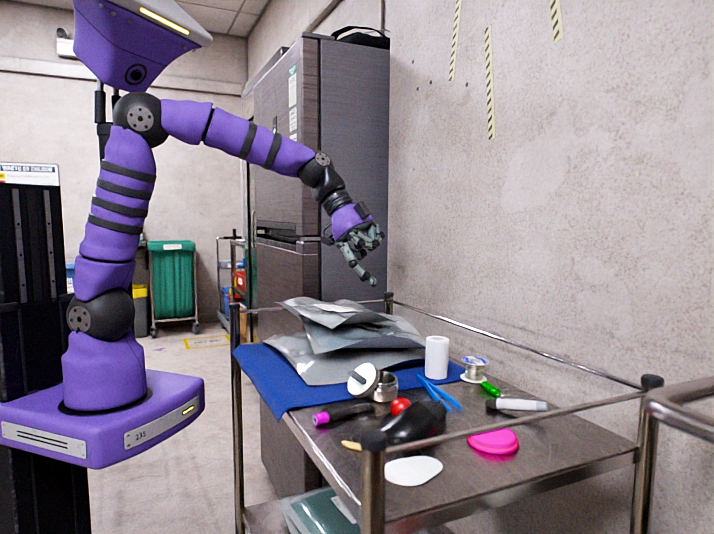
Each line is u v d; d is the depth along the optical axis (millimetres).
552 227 883
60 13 4168
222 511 1851
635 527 672
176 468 2159
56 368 1018
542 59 886
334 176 952
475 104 1065
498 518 1058
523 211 947
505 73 975
